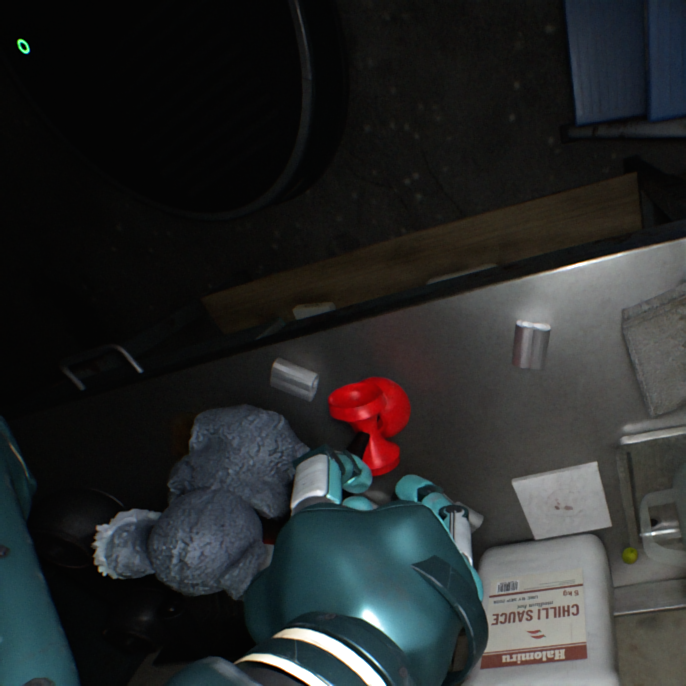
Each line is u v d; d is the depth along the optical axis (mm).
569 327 413
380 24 811
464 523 257
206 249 1085
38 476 549
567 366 440
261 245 1080
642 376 415
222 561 405
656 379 418
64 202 1009
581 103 710
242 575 404
